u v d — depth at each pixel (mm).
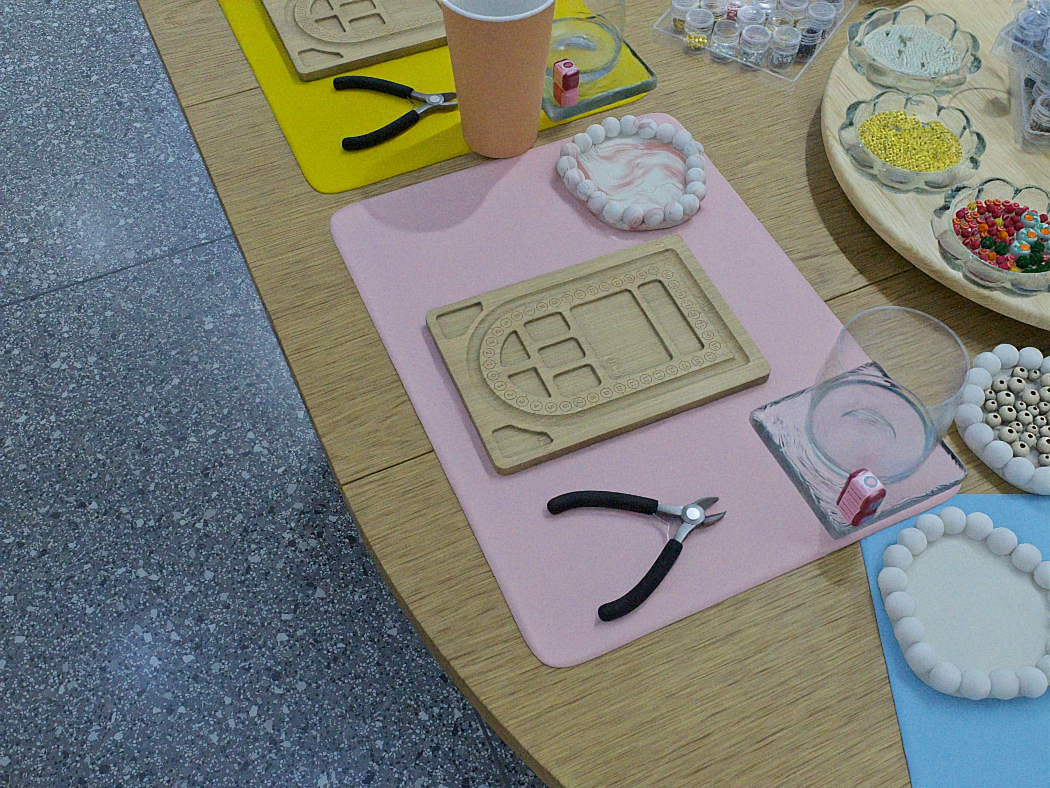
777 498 656
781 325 736
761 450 677
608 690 586
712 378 697
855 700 584
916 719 577
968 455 677
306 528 1485
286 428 1582
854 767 563
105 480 1528
